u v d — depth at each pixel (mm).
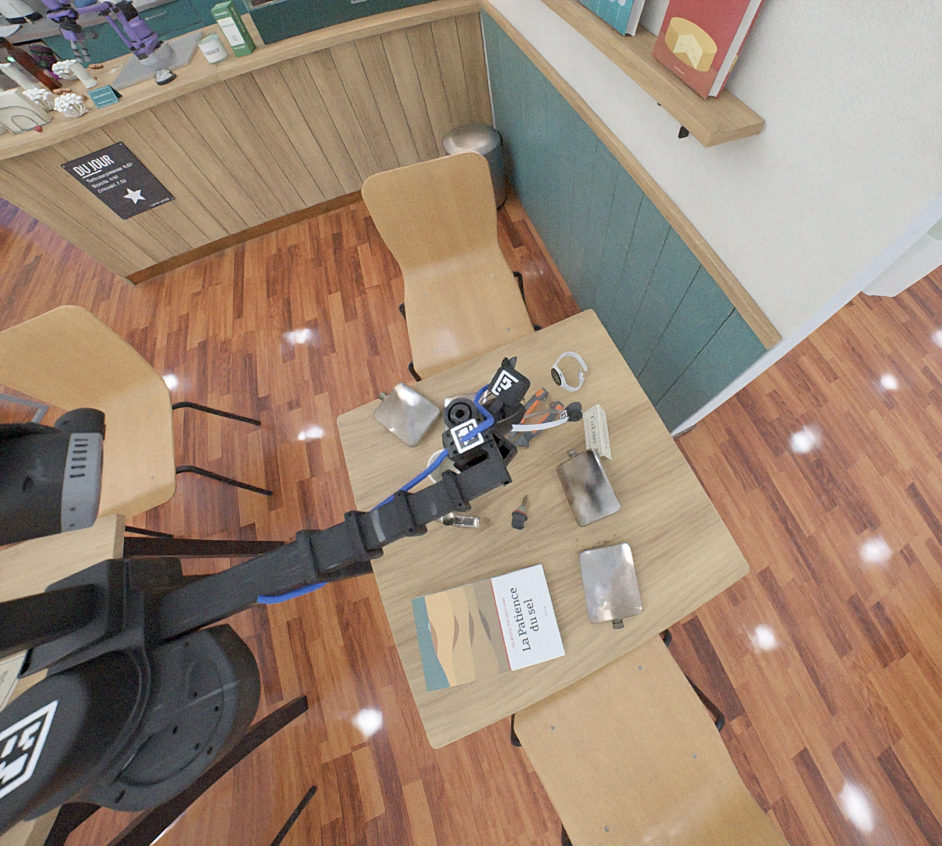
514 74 1485
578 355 873
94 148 1324
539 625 598
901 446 1440
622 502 728
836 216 491
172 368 1643
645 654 797
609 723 722
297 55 1433
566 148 1275
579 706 742
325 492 1386
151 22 2135
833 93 429
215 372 1637
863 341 1707
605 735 708
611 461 770
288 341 1725
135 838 559
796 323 628
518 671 580
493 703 553
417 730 996
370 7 1502
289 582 359
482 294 1325
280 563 368
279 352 1695
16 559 626
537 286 1880
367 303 1834
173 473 994
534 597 622
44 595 276
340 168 1970
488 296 1321
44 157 1252
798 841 839
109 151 1358
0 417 1480
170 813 601
